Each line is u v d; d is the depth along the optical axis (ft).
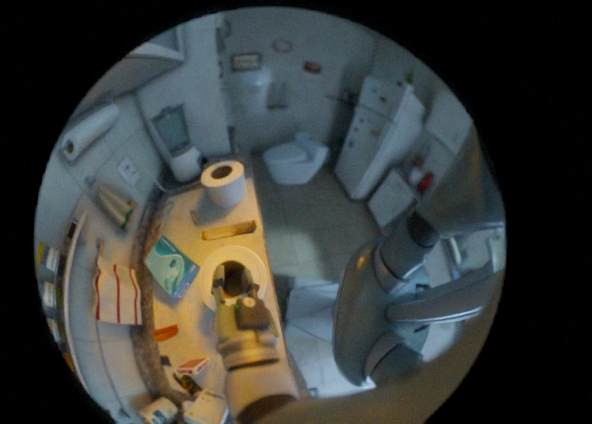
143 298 1.049
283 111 4.542
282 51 1.424
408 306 0.594
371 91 1.634
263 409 0.165
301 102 4.079
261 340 0.373
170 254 1.097
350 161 4.556
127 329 0.694
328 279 4.034
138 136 0.933
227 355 0.323
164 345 0.854
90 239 0.473
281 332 1.025
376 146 2.838
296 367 1.861
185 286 1.091
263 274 0.893
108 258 0.711
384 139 2.463
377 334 0.739
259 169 6.210
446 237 0.302
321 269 4.174
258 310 0.435
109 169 0.615
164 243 1.144
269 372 0.286
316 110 4.473
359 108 2.638
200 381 0.732
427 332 0.614
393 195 3.503
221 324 0.394
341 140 5.695
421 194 2.415
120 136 0.588
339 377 2.553
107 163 0.553
